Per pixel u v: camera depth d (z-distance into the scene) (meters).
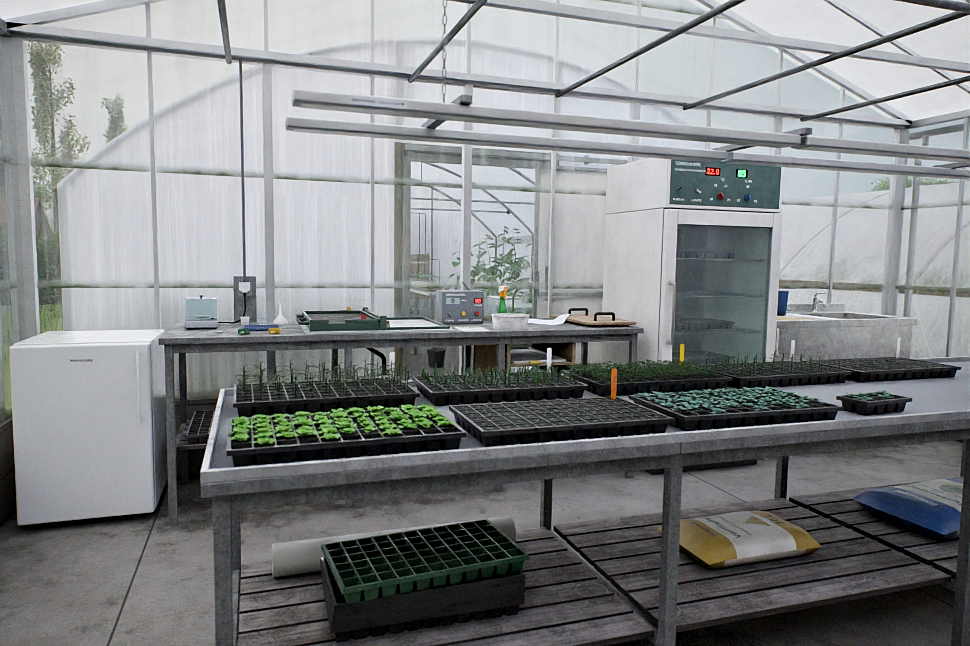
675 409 1.886
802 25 4.543
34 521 3.062
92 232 4.783
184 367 3.690
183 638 2.247
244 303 3.754
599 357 6.146
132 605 2.453
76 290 4.784
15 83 3.399
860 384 2.612
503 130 5.688
